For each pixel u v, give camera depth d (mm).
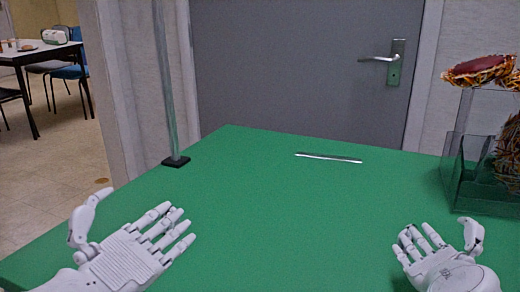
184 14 1652
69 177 2920
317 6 1387
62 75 3980
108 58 1822
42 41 3971
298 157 1144
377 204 904
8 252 2134
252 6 1505
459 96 1282
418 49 1284
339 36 1393
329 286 672
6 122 3821
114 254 470
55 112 4274
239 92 1695
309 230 818
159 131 2034
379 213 871
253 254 751
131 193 974
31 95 5009
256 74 1618
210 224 845
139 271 473
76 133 3736
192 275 703
